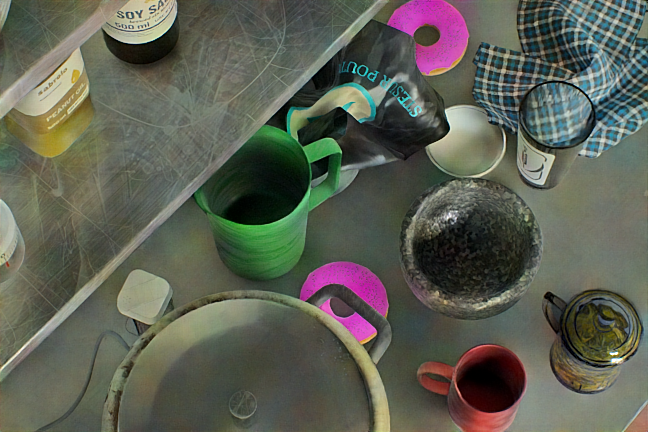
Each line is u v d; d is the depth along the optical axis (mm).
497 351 1793
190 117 1348
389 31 1911
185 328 1669
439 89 2016
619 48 2037
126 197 1318
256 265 1854
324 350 1659
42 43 987
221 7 1391
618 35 2044
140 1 1271
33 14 995
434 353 1877
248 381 1636
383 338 1725
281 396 1631
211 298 1704
